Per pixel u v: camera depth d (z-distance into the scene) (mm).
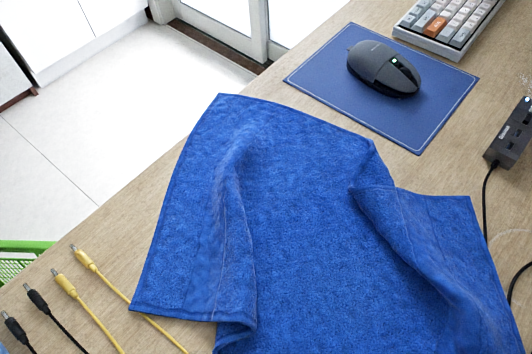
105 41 1743
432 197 424
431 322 353
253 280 357
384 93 510
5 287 390
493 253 391
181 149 479
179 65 1681
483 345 318
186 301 371
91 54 1724
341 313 360
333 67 549
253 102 513
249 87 535
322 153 463
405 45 569
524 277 376
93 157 1419
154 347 354
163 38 1789
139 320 368
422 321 354
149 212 432
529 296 366
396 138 474
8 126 1520
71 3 1489
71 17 1518
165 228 415
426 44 556
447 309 352
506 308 353
